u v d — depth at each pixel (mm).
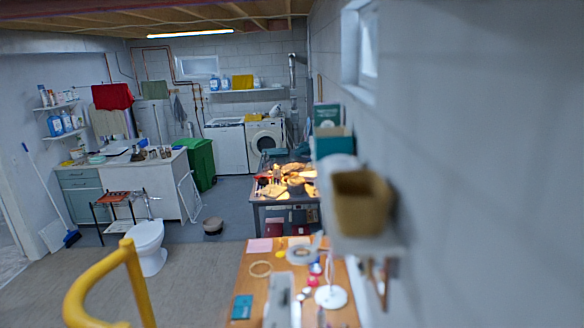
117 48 4481
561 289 332
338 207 840
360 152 1400
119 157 4039
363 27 1679
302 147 4023
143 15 2584
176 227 4071
